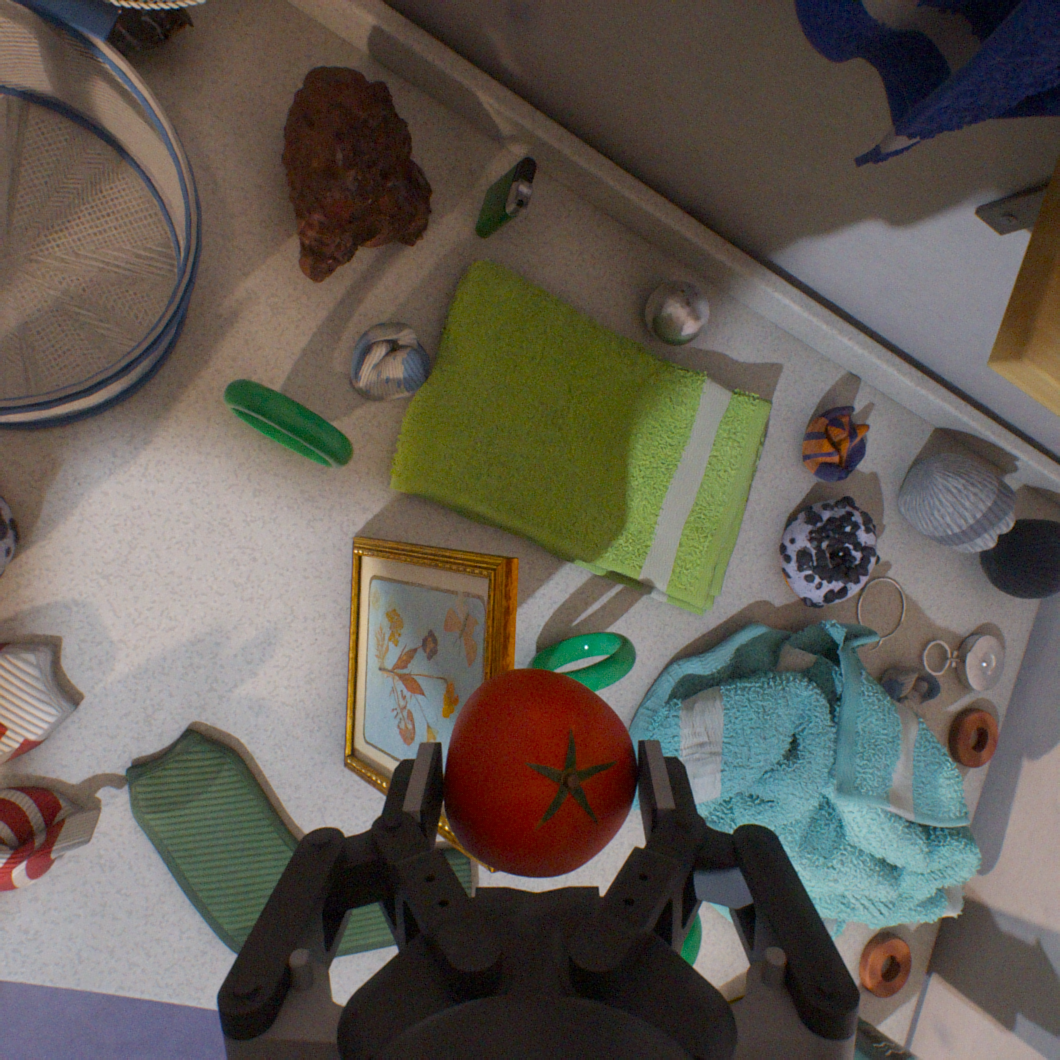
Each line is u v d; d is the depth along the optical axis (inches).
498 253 21.54
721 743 22.50
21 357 17.46
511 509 20.95
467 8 18.59
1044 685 29.79
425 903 7.94
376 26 18.79
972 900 29.11
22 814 17.38
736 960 25.73
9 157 17.23
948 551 28.56
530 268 21.92
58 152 17.56
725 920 25.50
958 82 11.74
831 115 17.56
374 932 20.74
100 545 18.21
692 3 16.12
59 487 17.85
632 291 23.18
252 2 18.93
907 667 27.33
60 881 18.22
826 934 7.76
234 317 19.07
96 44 14.06
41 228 17.50
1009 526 26.39
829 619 26.62
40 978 18.18
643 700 23.81
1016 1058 26.39
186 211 14.83
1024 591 27.70
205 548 19.05
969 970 28.37
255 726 19.68
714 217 22.71
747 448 23.79
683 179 21.59
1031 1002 26.55
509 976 7.40
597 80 19.23
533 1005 5.92
